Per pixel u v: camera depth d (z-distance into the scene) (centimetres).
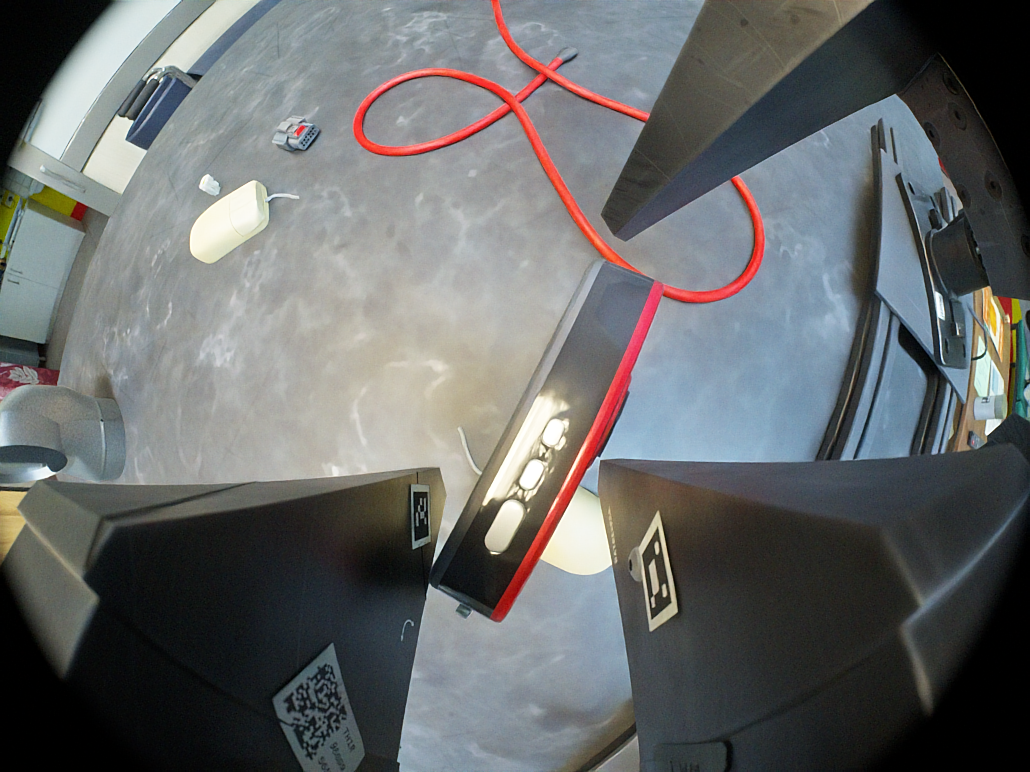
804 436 22.2
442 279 25.6
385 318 25.7
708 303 23.8
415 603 6.9
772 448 22.4
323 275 26.6
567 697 21.9
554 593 23.0
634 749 17.5
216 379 26.9
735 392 23.1
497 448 8.3
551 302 24.8
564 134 26.0
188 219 29.4
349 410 25.4
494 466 8.1
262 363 26.5
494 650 22.8
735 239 24.0
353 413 25.3
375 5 30.7
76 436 20.3
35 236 102.5
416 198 26.5
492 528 7.7
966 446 54.1
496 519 7.7
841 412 21.0
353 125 27.3
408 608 6.4
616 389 8.1
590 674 22.0
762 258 23.7
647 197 5.6
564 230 25.2
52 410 17.4
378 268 26.2
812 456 22.0
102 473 24.2
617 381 8.2
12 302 96.4
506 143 26.3
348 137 27.9
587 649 22.3
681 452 23.1
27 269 105.2
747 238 23.9
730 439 22.8
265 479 25.6
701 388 23.4
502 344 24.8
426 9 29.5
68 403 20.1
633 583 5.9
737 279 23.3
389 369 25.4
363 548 5.1
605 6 27.5
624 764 17.3
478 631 23.1
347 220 26.9
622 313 8.6
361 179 27.2
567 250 25.0
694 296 23.2
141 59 36.1
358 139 27.0
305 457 25.4
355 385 25.5
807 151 24.0
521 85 26.9
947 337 16.7
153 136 46.4
